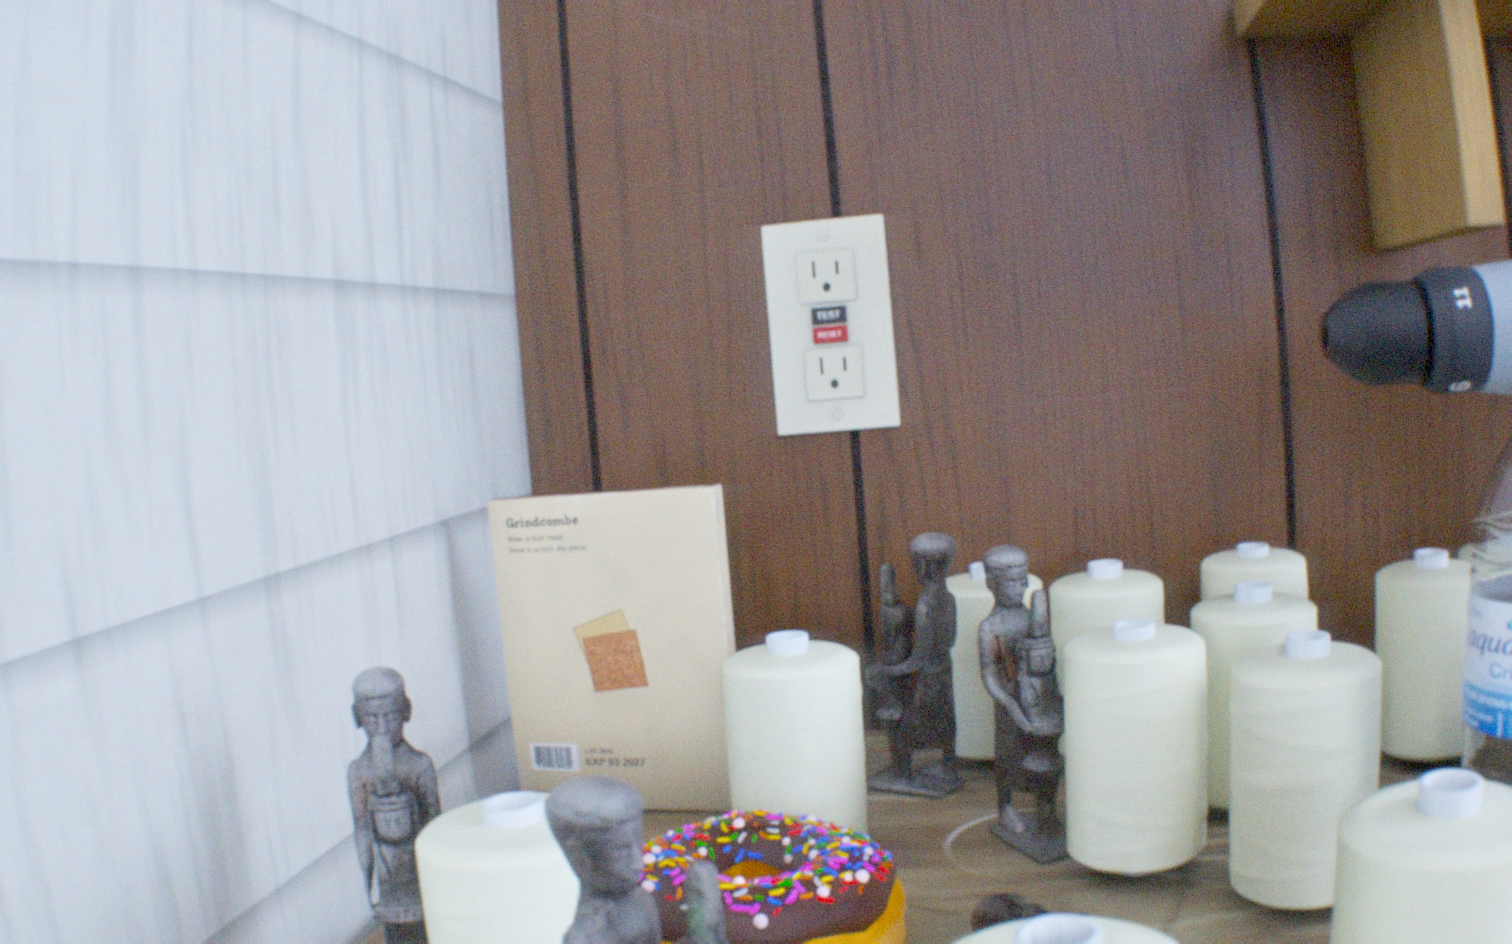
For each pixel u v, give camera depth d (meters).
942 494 0.712
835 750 0.495
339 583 0.528
